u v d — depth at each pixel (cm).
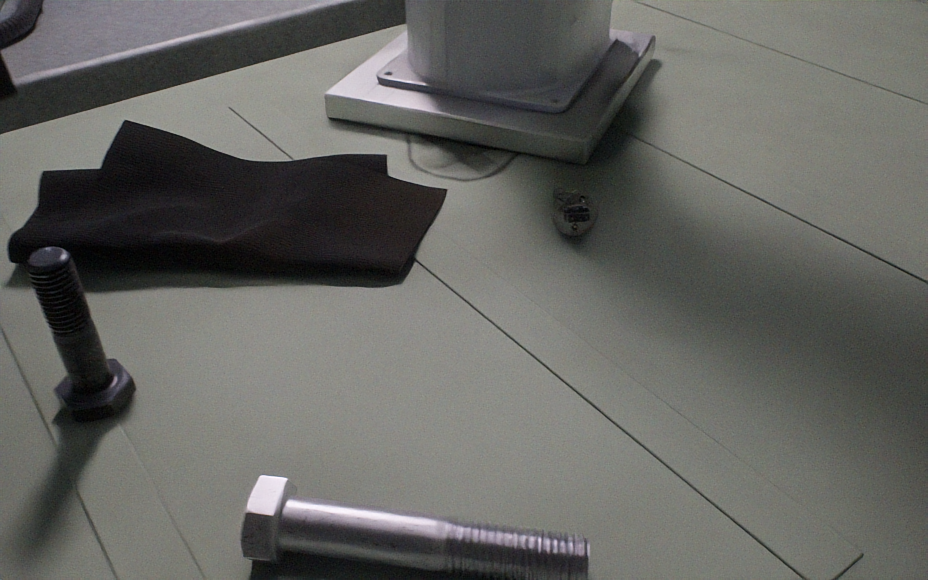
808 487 30.6
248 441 33.0
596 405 34.0
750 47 63.6
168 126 55.2
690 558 28.3
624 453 32.1
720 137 52.2
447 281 40.8
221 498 30.8
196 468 32.0
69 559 28.9
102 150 52.8
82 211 46.3
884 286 39.9
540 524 29.6
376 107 53.3
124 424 33.9
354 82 55.6
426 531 27.1
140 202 46.5
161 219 43.6
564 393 34.7
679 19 68.6
